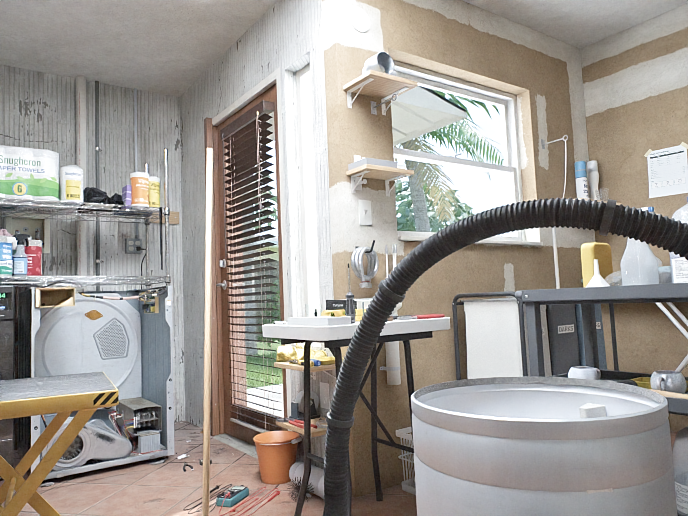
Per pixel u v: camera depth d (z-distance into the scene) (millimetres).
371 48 2574
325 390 2477
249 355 3085
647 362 3268
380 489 2240
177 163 4140
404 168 2470
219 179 3620
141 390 3489
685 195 3108
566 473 1185
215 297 3548
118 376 3403
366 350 687
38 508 1581
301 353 2495
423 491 1427
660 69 3228
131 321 3466
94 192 3270
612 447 1193
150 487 2536
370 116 2533
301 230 2813
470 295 2598
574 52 3600
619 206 537
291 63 2781
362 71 2461
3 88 3521
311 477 2329
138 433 3048
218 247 3583
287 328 1895
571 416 1761
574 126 3520
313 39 2611
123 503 2342
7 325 2779
